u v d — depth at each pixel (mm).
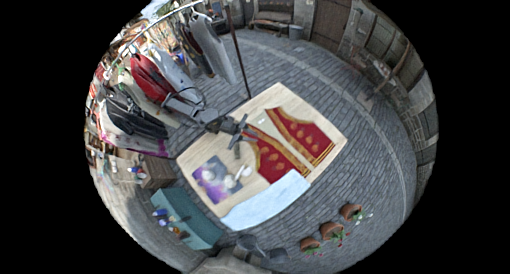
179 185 1212
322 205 1032
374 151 1189
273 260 538
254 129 662
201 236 590
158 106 546
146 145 556
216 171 588
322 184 1145
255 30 2802
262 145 626
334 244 630
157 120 696
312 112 685
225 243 841
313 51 2098
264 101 732
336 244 615
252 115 700
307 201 1081
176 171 1292
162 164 1148
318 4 888
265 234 925
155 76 442
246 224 457
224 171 587
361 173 1113
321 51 2117
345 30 1157
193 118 413
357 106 1492
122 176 458
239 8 2224
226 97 1668
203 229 730
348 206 855
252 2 1770
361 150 1235
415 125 728
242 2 1885
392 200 648
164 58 345
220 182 564
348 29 1065
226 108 1595
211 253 533
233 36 589
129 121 345
